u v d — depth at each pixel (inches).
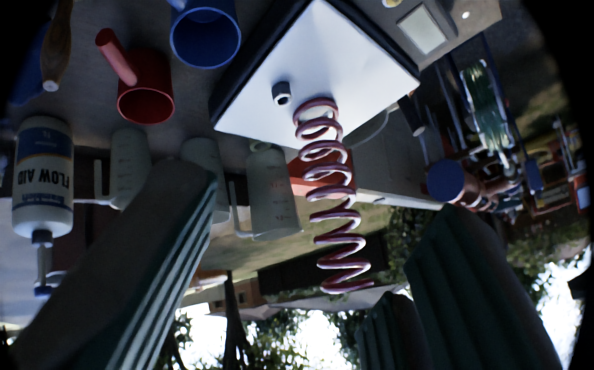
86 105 16.65
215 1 10.47
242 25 14.41
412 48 16.18
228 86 16.50
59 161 16.30
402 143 91.83
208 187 2.12
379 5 12.86
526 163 56.72
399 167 86.38
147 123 16.16
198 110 20.41
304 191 56.32
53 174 15.78
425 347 2.44
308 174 17.83
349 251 18.90
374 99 19.28
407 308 2.65
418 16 13.69
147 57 13.84
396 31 14.68
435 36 15.27
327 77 16.11
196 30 13.25
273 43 13.53
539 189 55.39
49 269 59.58
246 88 15.56
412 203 95.74
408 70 17.58
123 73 12.07
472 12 15.75
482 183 94.85
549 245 292.47
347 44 13.89
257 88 15.76
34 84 11.38
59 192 16.03
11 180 17.29
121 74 12.09
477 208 106.48
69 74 13.94
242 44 15.65
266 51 13.95
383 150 79.62
